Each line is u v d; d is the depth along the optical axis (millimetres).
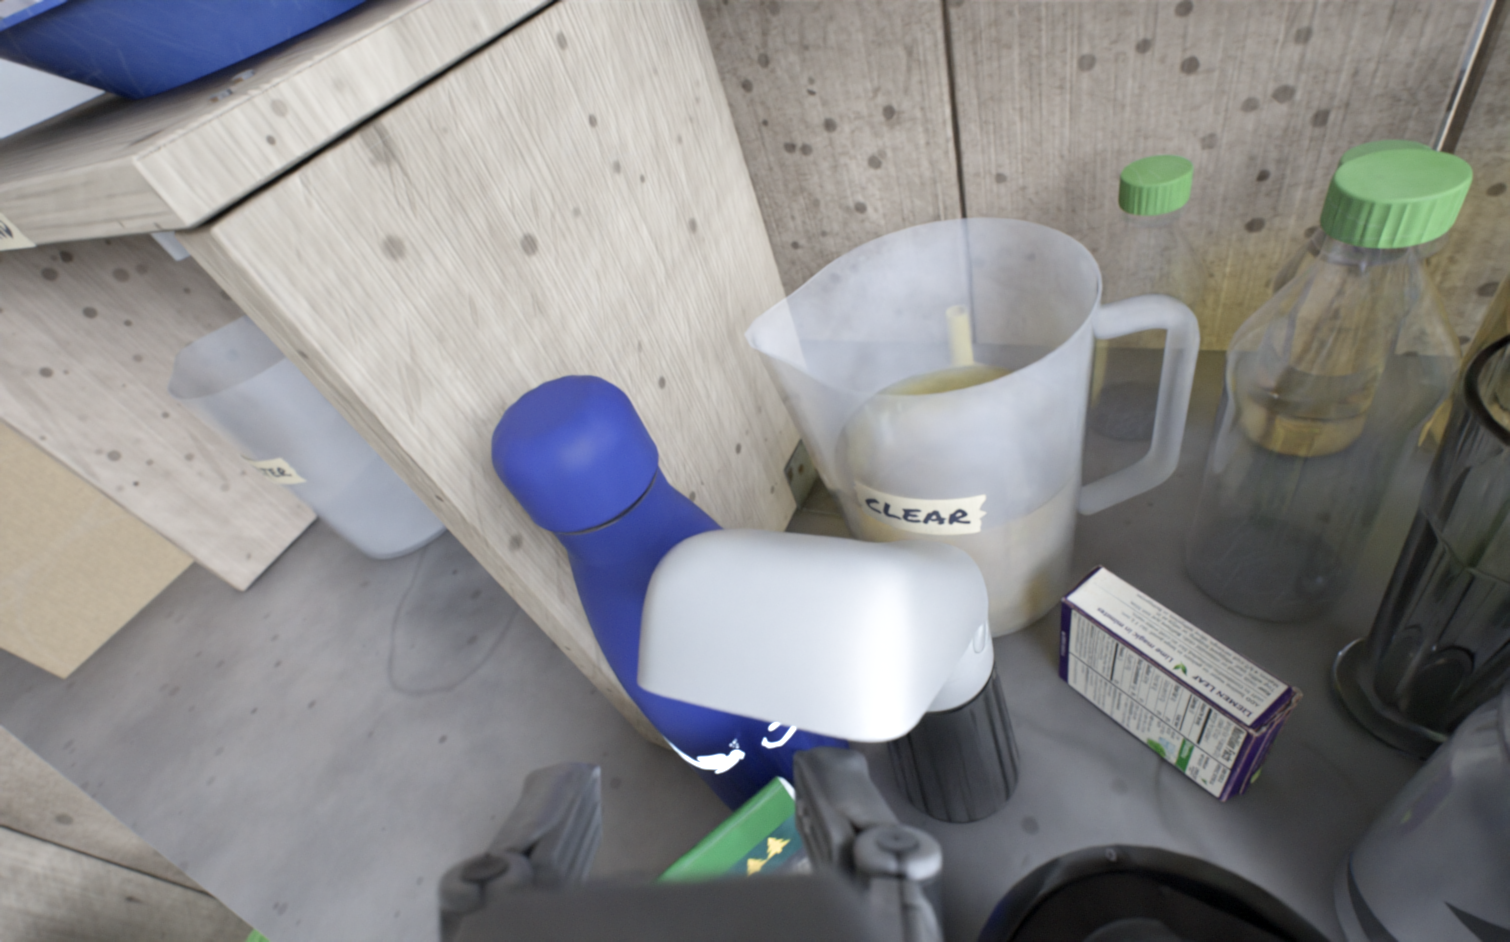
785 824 230
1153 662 287
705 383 379
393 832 417
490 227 250
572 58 272
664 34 316
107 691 585
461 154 236
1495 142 352
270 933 396
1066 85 410
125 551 636
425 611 540
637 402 332
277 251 192
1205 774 304
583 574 225
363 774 452
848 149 493
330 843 425
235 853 439
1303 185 399
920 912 85
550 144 268
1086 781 330
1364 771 302
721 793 317
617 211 304
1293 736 318
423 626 529
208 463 585
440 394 241
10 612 577
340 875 408
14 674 640
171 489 565
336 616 566
